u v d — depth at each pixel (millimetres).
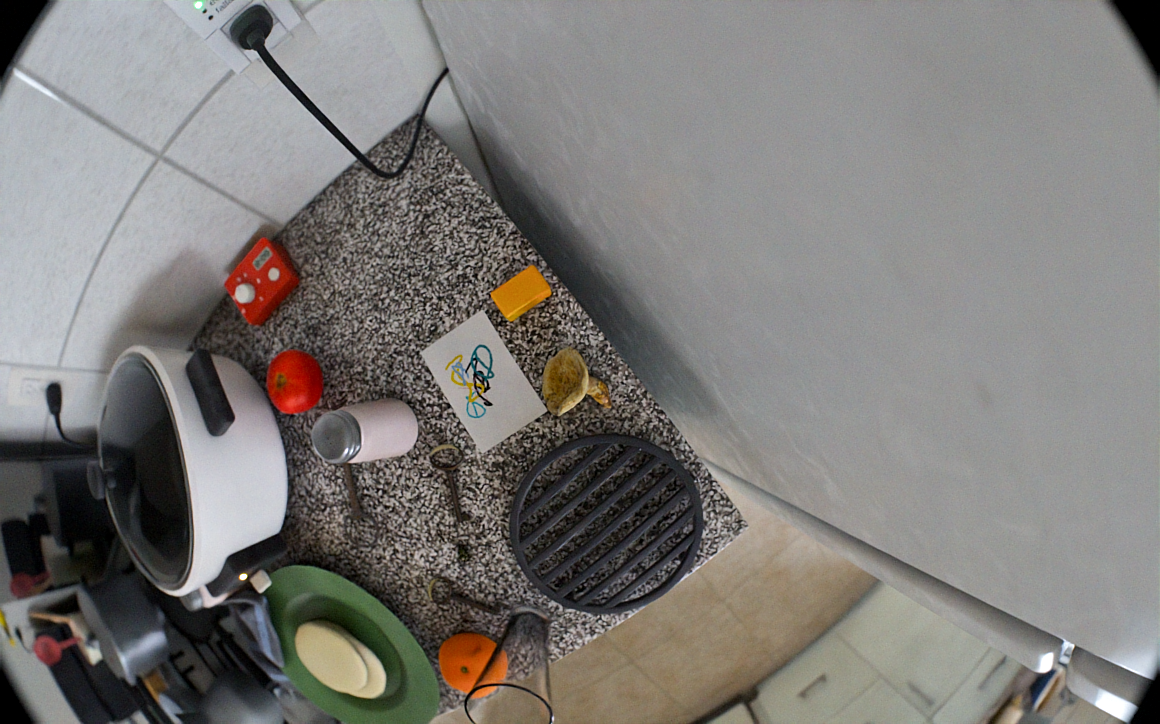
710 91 102
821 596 1203
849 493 202
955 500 106
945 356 85
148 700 195
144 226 189
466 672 288
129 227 173
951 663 584
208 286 319
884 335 107
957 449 96
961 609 124
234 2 97
